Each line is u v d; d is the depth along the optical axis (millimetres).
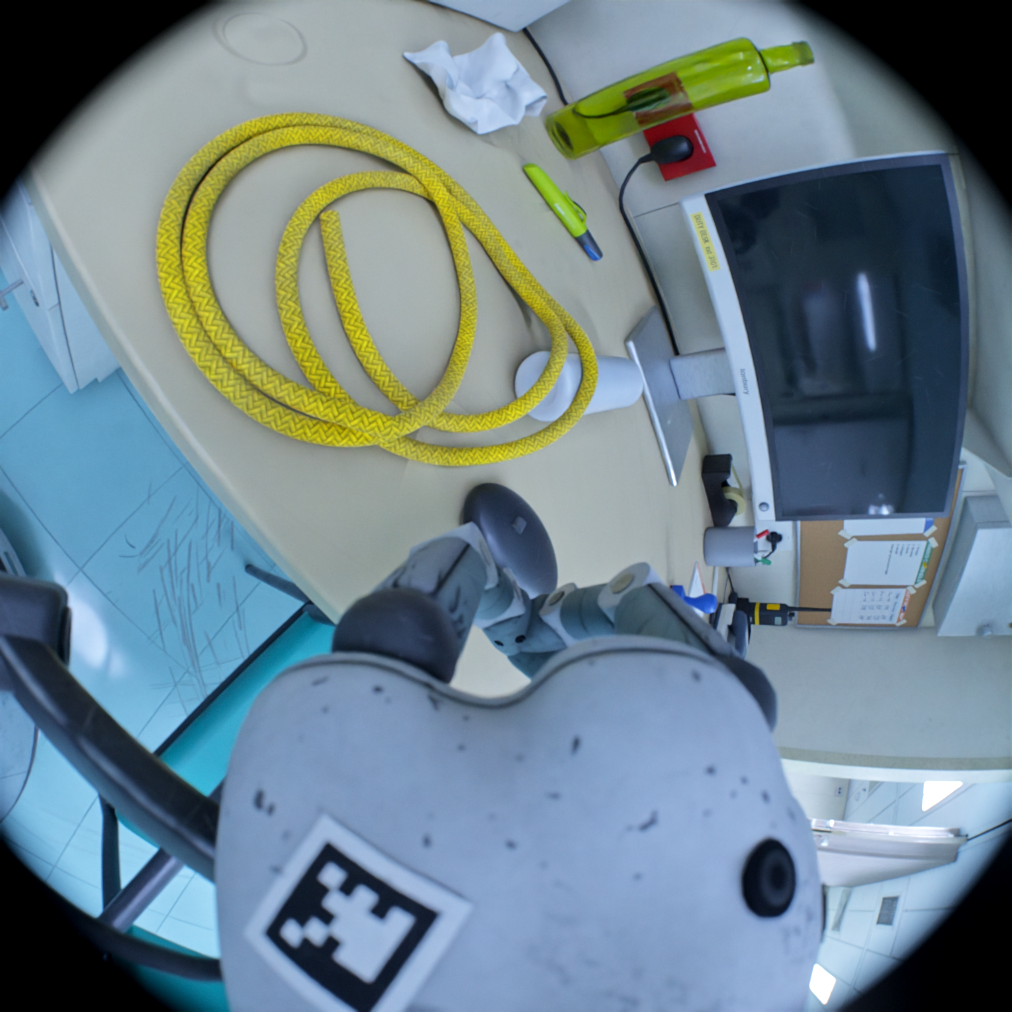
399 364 219
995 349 302
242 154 126
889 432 400
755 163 397
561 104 401
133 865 469
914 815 1459
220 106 117
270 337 162
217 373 136
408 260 222
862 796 2895
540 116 354
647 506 495
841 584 807
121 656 563
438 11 223
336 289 179
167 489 659
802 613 935
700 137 386
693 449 686
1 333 355
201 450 141
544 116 361
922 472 397
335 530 190
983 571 483
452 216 228
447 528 246
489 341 278
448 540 96
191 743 335
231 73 114
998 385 315
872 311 328
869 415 405
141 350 117
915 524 603
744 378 480
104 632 542
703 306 602
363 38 171
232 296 145
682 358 548
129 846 478
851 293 331
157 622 630
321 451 184
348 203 186
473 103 220
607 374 308
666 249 564
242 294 149
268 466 164
